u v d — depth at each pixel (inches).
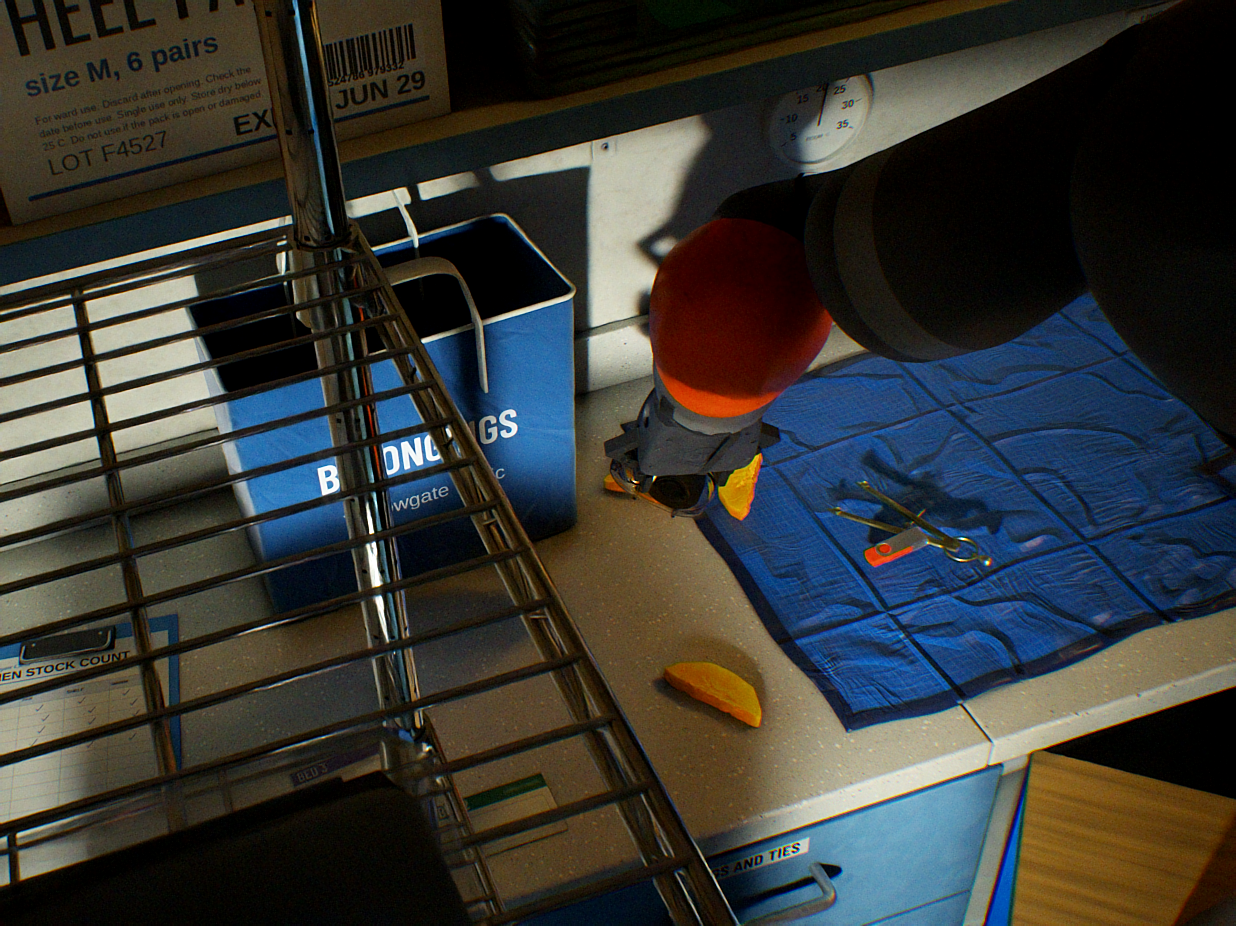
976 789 49.63
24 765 51.55
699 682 50.19
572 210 59.74
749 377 38.04
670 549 56.36
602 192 59.61
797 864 49.36
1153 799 46.83
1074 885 44.78
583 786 47.96
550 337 51.45
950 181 30.39
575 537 57.58
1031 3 45.29
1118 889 44.49
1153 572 52.21
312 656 54.22
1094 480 56.37
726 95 44.23
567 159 58.18
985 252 30.03
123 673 54.55
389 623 29.33
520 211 59.07
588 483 60.08
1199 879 44.41
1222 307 23.91
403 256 55.36
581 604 54.61
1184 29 25.33
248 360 55.73
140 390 59.23
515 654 53.02
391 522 27.93
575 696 16.54
